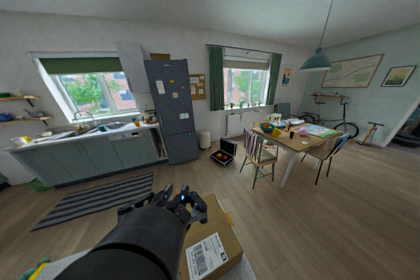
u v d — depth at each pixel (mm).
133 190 1530
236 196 1396
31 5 1013
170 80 1443
